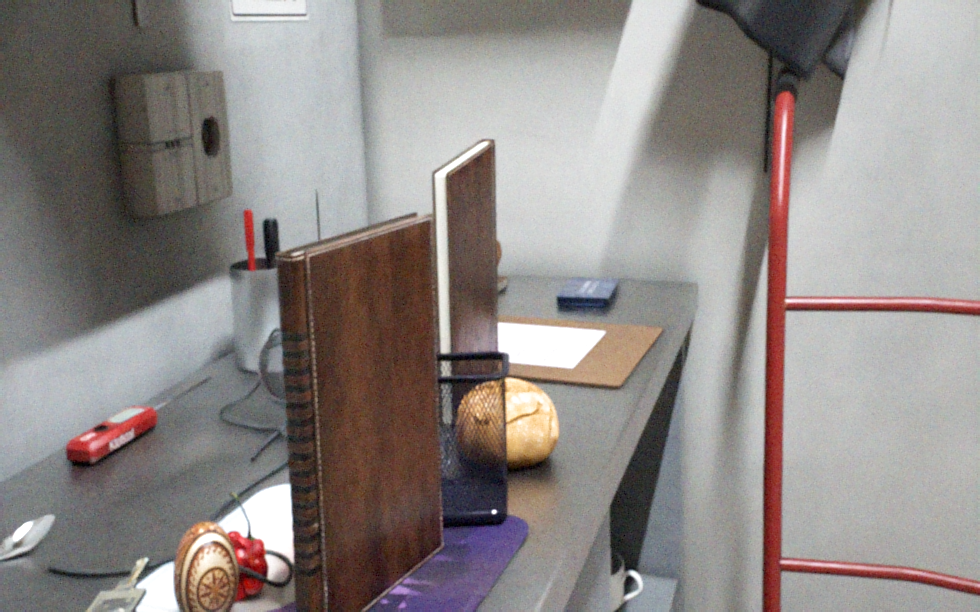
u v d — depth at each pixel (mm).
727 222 1576
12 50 1008
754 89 1531
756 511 1641
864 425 1568
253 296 1231
